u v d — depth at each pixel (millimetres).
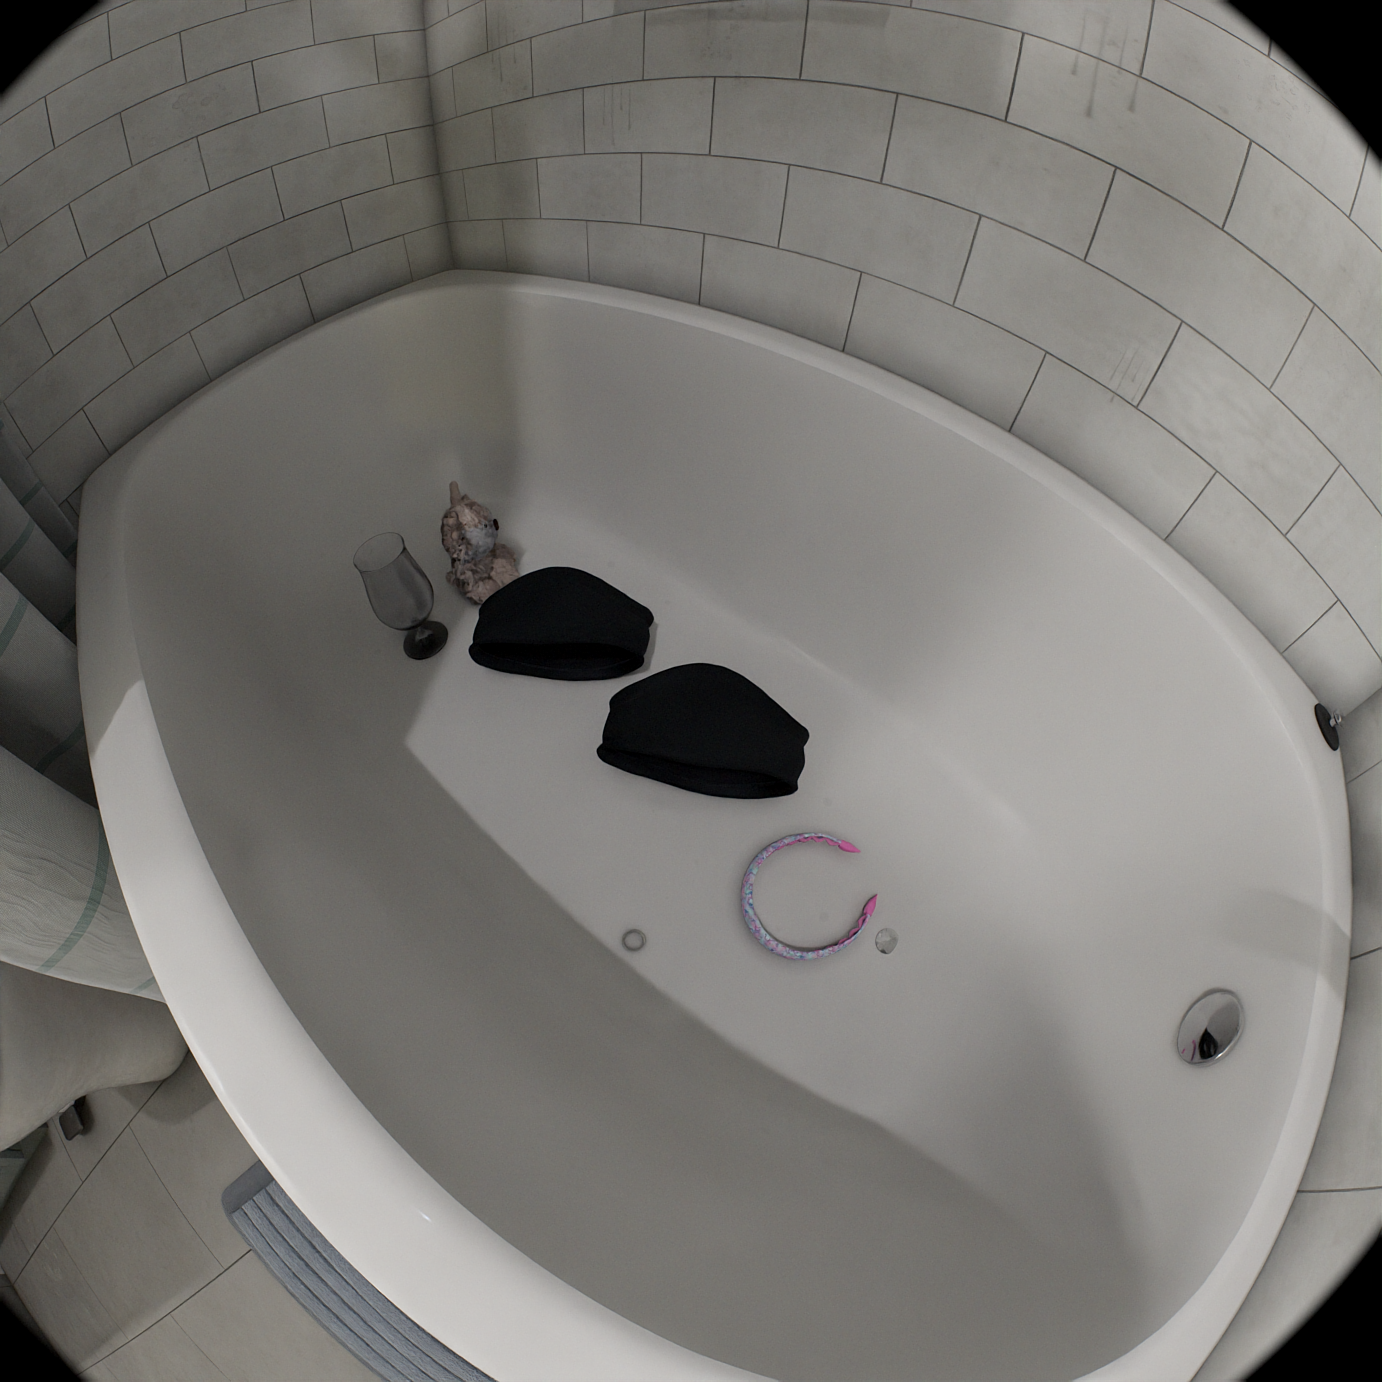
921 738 620
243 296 453
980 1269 166
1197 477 277
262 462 593
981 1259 177
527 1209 137
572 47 280
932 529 472
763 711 566
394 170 475
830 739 636
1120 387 287
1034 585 424
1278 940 180
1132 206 163
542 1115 231
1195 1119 152
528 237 572
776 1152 350
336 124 342
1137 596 342
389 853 450
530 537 813
